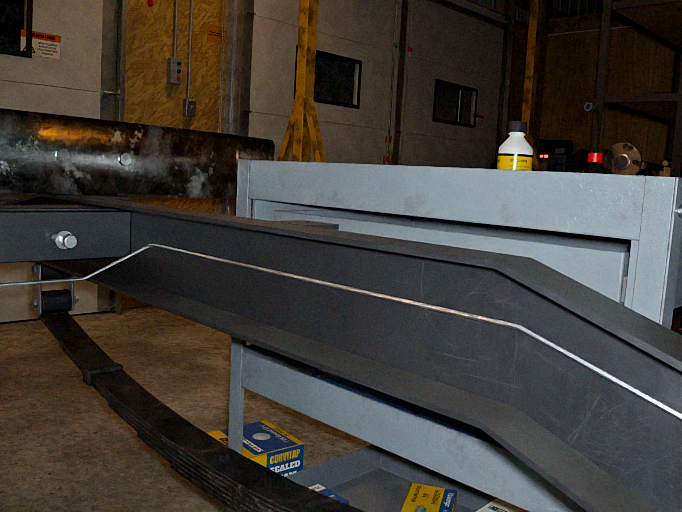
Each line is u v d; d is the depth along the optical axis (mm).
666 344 447
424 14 5298
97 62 3446
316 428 2171
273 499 859
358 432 1008
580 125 6637
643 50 6150
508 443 518
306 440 2068
